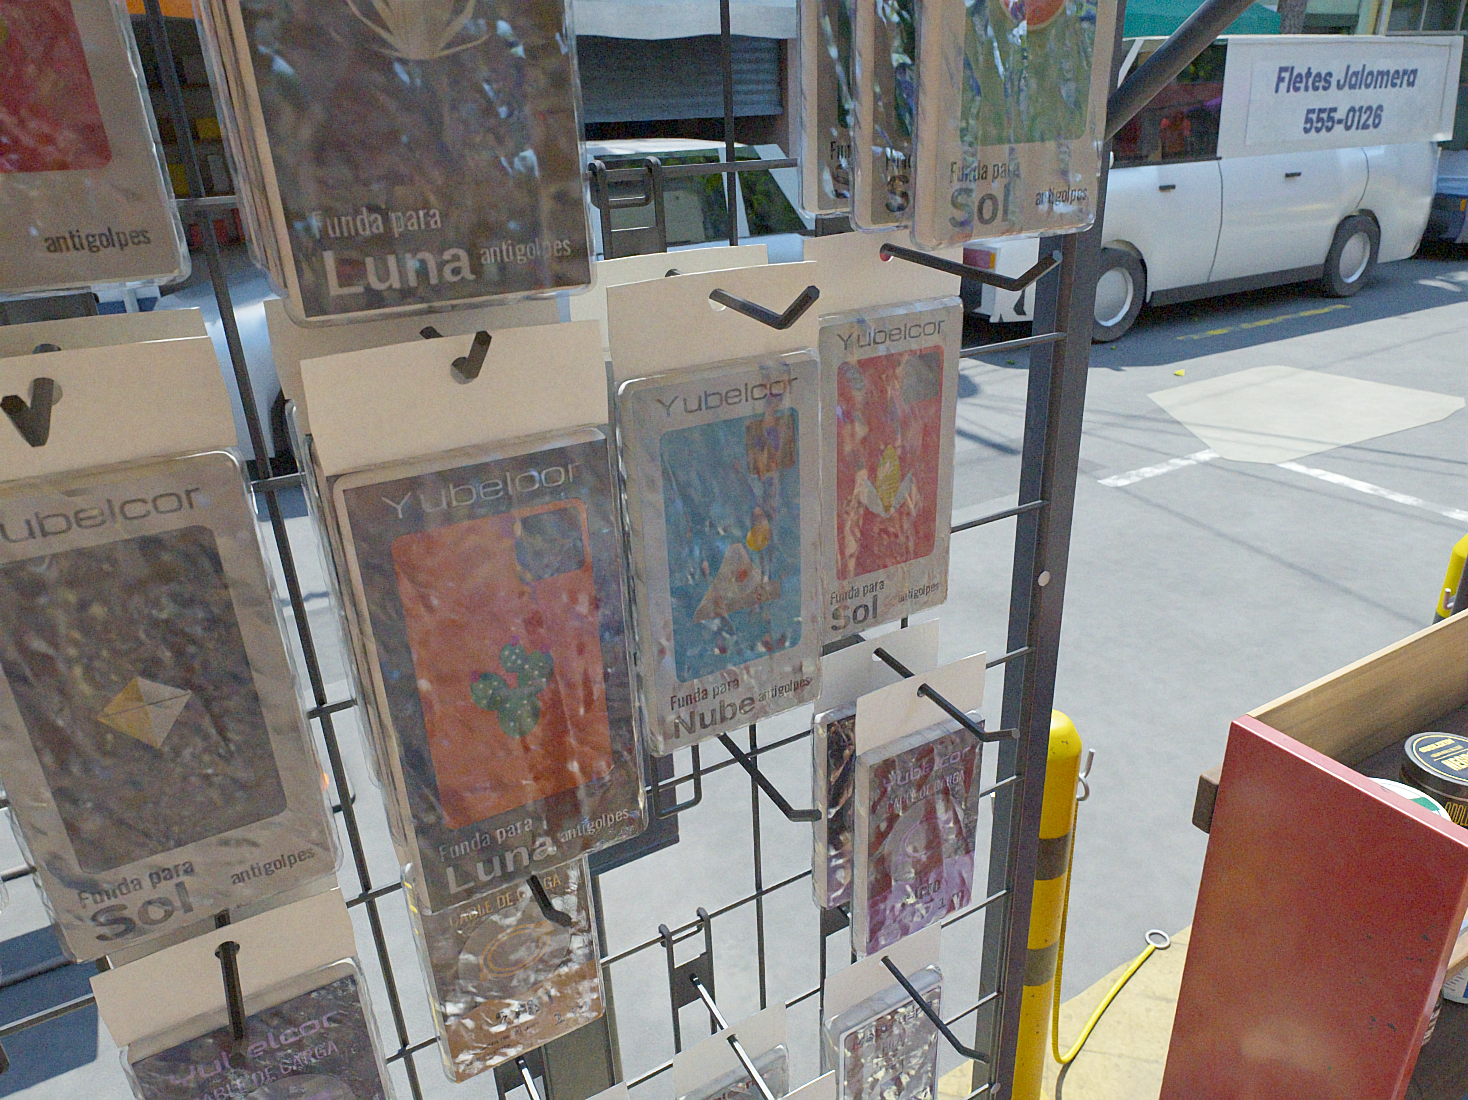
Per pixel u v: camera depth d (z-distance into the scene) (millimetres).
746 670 417
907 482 476
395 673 300
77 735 295
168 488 285
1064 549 635
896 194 375
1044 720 685
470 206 267
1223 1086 744
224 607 304
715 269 394
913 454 471
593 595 326
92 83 275
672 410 358
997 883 748
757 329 371
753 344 373
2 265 279
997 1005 763
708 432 369
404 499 284
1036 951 1595
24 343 291
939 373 462
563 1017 480
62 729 293
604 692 341
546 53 263
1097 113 364
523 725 329
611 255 405
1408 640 748
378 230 257
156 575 291
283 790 333
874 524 474
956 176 342
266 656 315
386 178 254
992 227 358
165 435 286
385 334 306
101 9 271
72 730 294
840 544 468
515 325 325
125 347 274
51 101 272
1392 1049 614
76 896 311
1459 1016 816
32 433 226
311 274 253
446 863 332
